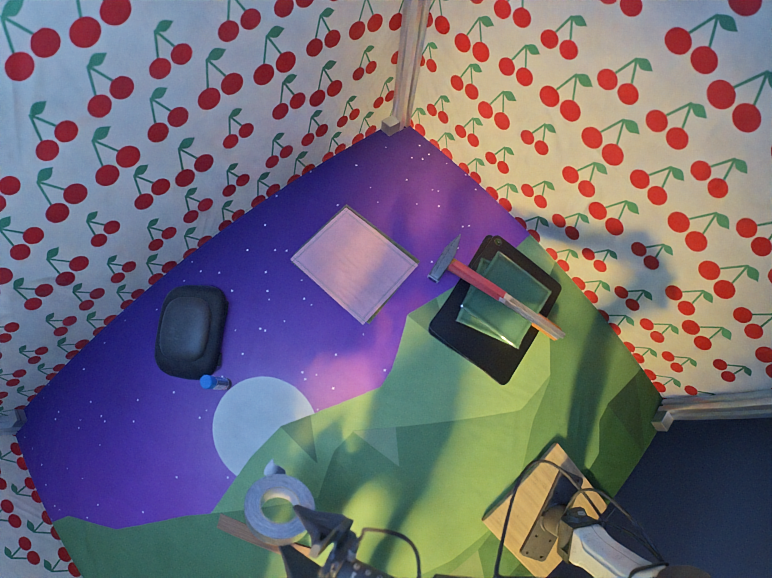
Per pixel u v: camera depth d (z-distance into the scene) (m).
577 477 0.524
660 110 0.302
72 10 0.189
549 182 0.574
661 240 0.422
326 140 0.713
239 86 0.446
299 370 0.617
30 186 0.299
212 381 0.518
